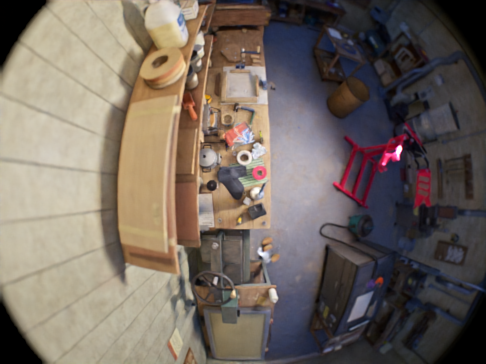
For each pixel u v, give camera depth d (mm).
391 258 1145
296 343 1974
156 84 463
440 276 724
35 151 123
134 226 423
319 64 2001
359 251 1555
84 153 306
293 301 2028
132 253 446
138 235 421
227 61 1315
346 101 1700
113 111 412
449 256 708
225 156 1214
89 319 185
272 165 2114
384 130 2140
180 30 405
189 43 500
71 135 242
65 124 211
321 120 2141
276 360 1928
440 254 937
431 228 1211
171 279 864
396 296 1701
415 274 1358
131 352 268
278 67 2182
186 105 746
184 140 766
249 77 1225
